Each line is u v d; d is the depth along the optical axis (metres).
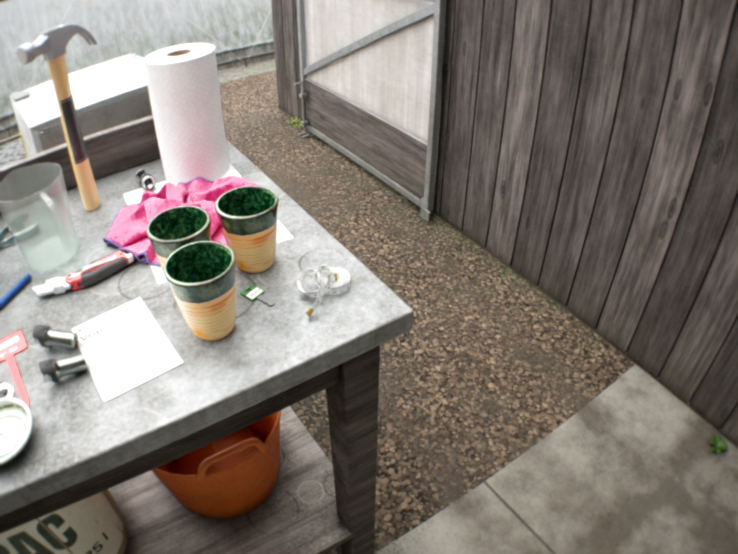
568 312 1.947
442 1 1.831
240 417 0.667
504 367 1.743
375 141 2.572
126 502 1.080
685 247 1.426
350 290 0.715
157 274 0.740
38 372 0.589
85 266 0.713
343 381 0.739
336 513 1.088
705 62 1.150
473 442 1.517
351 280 0.731
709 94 1.179
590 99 1.535
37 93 1.485
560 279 1.941
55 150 0.886
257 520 1.070
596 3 1.361
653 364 1.674
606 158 1.584
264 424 1.211
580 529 1.275
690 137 1.284
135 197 0.911
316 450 1.215
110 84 1.470
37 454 0.498
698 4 1.093
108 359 0.610
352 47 2.427
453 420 1.581
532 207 1.936
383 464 1.464
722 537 1.192
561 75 1.592
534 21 1.587
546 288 2.023
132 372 0.596
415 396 1.654
